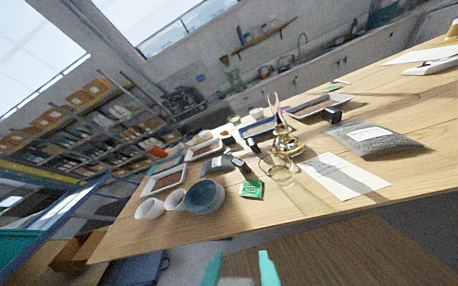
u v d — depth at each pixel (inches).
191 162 24.83
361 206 8.86
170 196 15.57
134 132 81.64
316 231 13.04
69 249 50.34
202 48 64.31
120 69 66.47
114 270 47.24
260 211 11.50
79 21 52.32
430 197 28.91
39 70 64.36
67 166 97.32
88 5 49.55
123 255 13.83
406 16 50.33
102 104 77.72
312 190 11.10
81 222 87.48
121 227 17.77
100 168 104.36
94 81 58.31
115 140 93.24
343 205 9.33
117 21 55.29
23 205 126.49
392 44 57.12
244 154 19.66
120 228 17.69
